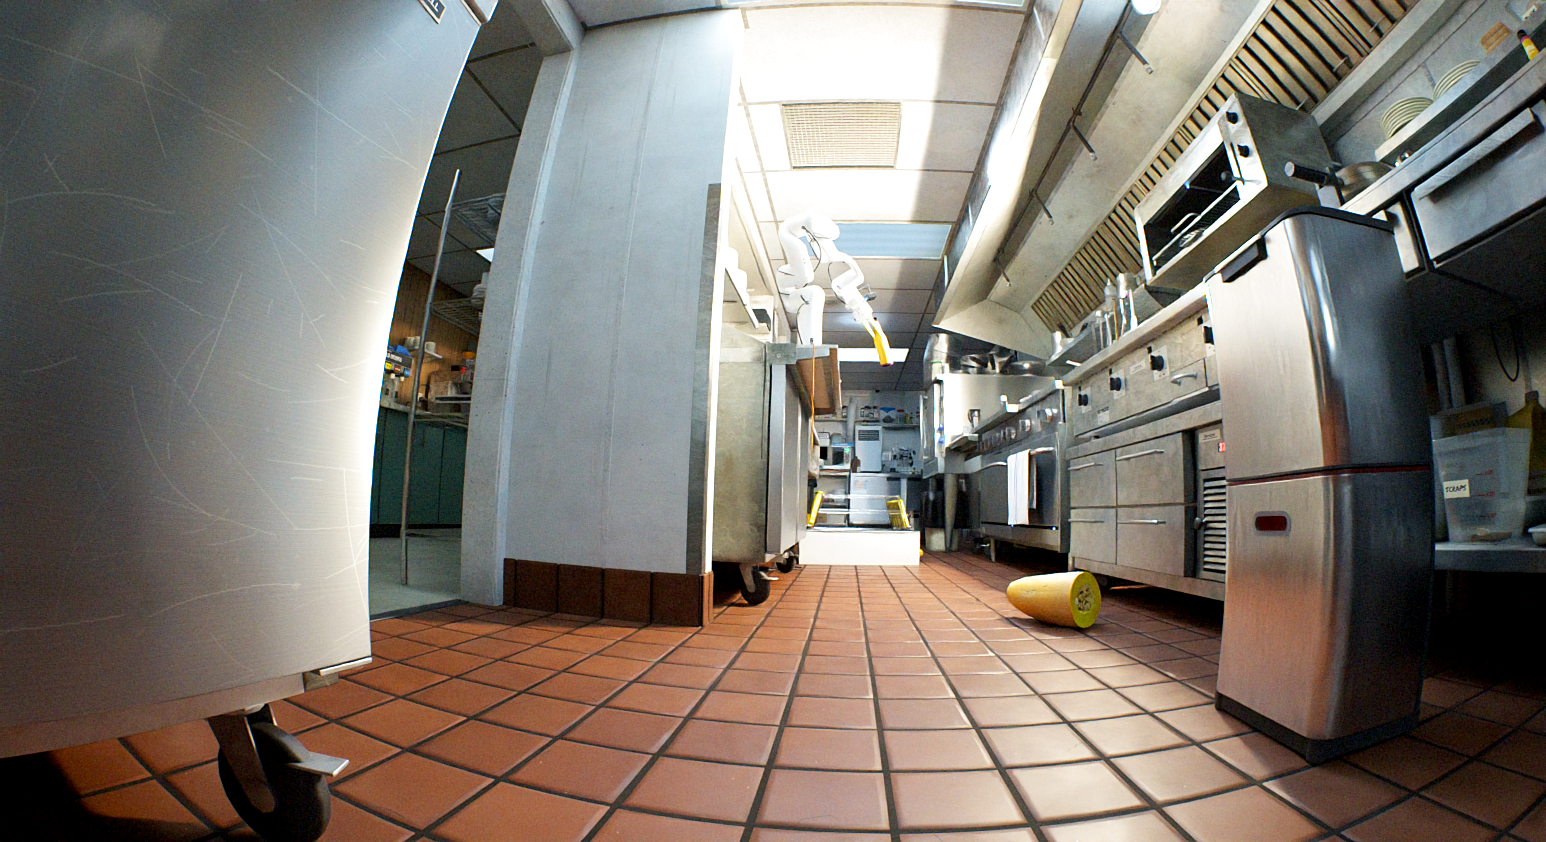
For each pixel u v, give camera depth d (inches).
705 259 66.31
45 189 3.77
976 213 114.28
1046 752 26.23
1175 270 77.39
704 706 34.94
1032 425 107.33
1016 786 22.78
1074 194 112.95
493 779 21.19
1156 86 73.04
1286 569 22.76
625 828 19.00
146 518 7.49
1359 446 19.02
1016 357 224.79
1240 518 27.83
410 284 160.89
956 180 119.64
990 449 141.44
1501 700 13.40
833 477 346.20
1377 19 31.90
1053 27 58.63
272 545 11.58
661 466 63.43
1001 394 182.06
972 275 151.53
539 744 26.03
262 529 11.26
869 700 37.01
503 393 64.58
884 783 24.27
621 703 34.12
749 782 24.23
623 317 66.41
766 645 53.08
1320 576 19.83
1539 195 10.30
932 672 43.65
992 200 106.01
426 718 26.31
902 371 301.52
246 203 9.93
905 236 149.86
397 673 32.56
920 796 22.64
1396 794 12.04
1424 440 18.09
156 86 5.97
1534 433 20.02
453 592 66.32
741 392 77.90
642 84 71.54
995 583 99.18
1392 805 11.56
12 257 3.30
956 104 93.29
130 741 11.57
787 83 90.50
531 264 68.60
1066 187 112.19
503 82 84.50
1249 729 23.78
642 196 68.59
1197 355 51.75
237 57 8.13
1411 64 31.42
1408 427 18.43
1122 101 80.66
